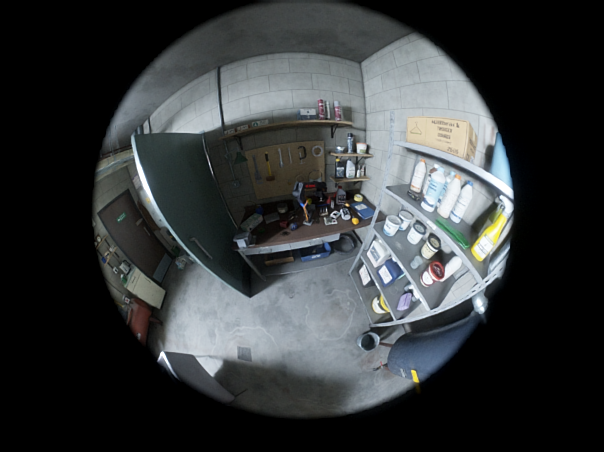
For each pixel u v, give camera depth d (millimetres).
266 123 801
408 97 365
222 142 903
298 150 1113
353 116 966
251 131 832
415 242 577
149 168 228
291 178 1276
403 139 630
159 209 321
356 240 1677
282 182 1283
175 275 1171
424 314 212
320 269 1537
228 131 751
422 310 400
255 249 977
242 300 1125
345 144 1157
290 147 1081
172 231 414
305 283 1370
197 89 435
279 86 699
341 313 954
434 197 324
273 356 524
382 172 1030
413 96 319
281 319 949
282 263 1462
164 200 368
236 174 1138
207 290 1141
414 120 308
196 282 1205
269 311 1033
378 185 1144
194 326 560
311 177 1310
